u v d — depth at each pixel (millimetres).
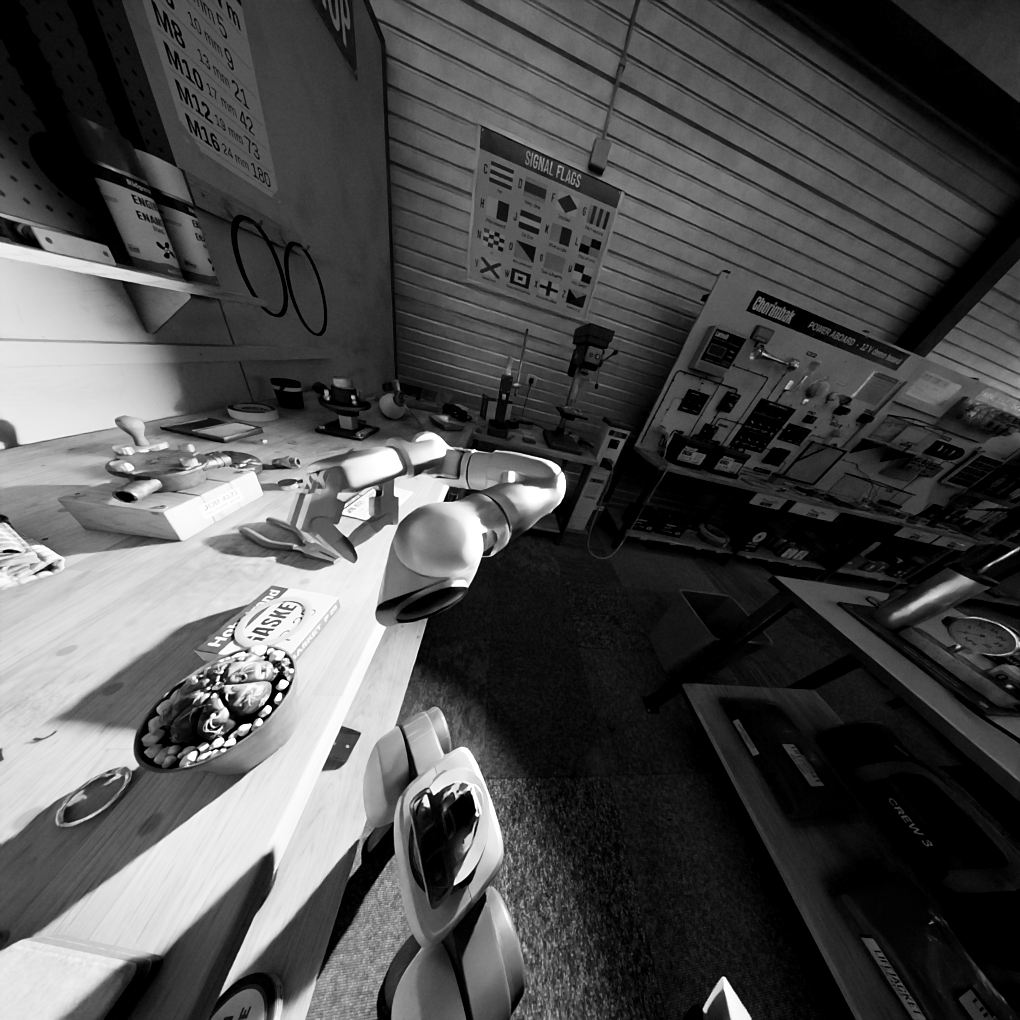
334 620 337
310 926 497
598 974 627
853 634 599
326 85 945
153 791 197
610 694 1199
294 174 882
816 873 663
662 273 1765
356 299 1338
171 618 294
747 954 703
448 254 1641
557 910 687
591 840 806
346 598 366
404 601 170
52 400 484
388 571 169
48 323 466
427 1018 241
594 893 725
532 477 314
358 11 1031
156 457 380
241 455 532
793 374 1896
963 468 2426
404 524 187
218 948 158
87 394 523
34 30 398
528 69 1282
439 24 1200
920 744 1385
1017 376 2302
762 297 1620
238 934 170
